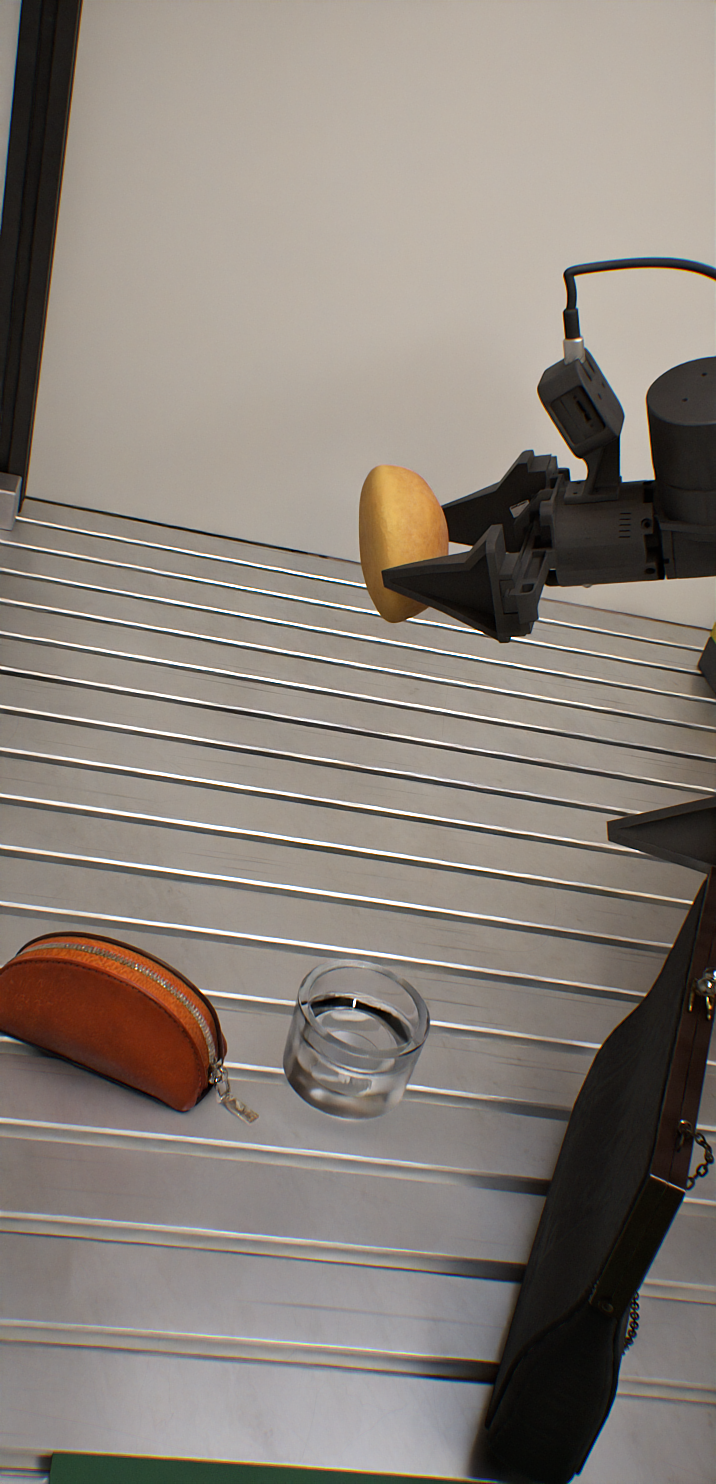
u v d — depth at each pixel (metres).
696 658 1.327
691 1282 0.690
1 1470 0.549
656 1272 0.689
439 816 0.986
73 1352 0.582
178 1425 0.567
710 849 0.706
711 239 1.195
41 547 1.194
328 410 1.249
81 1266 0.616
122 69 1.098
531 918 0.909
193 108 1.115
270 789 0.963
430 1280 0.653
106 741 0.966
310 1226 0.662
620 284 1.209
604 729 1.159
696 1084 0.529
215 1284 0.624
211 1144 0.690
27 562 1.165
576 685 1.217
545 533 0.794
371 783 1.001
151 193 1.146
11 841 0.849
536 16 1.098
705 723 1.214
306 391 1.239
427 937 0.866
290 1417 0.580
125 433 1.248
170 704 1.027
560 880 0.955
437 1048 0.784
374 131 1.132
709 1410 0.632
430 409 1.255
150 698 1.037
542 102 1.130
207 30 1.088
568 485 0.798
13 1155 0.656
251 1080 0.742
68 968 0.689
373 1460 0.574
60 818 0.879
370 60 1.106
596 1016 0.841
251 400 1.240
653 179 1.167
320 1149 0.702
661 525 0.756
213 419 1.247
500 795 1.041
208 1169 0.675
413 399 1.249
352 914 0.867
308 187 1.151
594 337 1.232
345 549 1.322
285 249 1.175
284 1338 0.610
